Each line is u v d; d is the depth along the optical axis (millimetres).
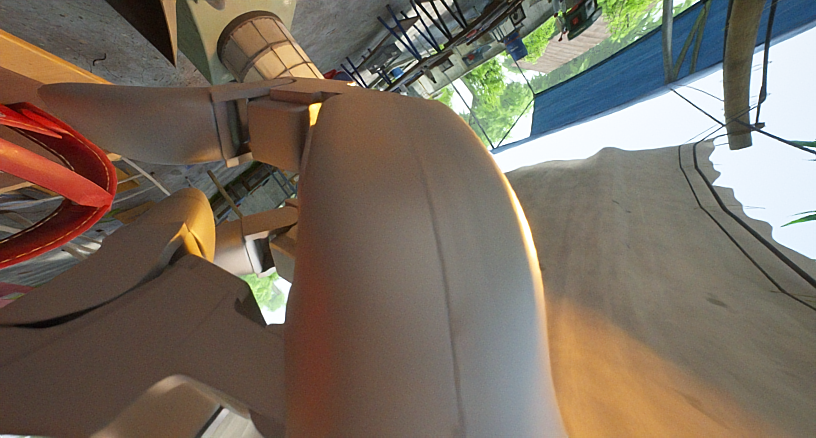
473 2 4243
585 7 1730
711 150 1794
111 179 342
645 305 879
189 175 2867
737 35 1771
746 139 1996
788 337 826
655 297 896
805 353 802
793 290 950
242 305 51
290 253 103
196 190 82
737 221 1146
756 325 847
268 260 123
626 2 6457
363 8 2185
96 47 1200
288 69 855
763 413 696
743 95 1886
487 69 8824
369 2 2146
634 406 701
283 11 880
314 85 75
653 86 3989
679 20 4493
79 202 314
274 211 116
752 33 1762
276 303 32956
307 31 1966
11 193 1666
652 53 4367
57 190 299
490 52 6958
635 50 4700
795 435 680
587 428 694
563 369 795
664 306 872
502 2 1781
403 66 6307
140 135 66
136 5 263
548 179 1778
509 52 6077
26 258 304
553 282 1099
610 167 1588
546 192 1642
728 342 806
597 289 949
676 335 807
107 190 339
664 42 2573
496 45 6693
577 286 1008
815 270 1015
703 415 689
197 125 69
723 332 823
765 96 1861
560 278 1086
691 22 4298
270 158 78
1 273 2712
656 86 3959
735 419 686
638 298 895
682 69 3884
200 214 74
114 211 2457
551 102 5751
